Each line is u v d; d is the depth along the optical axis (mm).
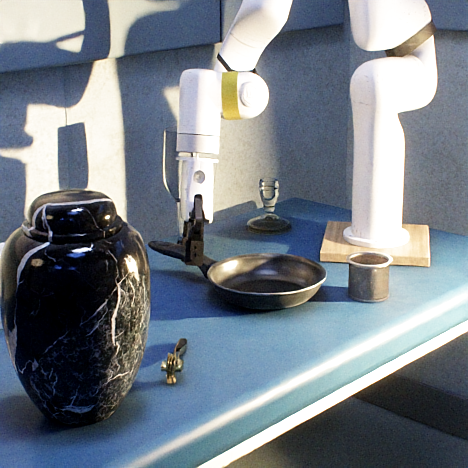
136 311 1316
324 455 2582
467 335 2594
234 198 2443
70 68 2025
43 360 1293
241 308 1743
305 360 1545
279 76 2485
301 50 2529
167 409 1400
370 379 1718
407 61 1958
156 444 1319
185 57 2246
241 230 2158
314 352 1572
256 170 2483
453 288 1828
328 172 2695
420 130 2570
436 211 2584
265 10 1846
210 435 1378
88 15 2008
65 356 1285
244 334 1639
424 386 2705
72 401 1320
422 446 2625
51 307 1267
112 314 1286
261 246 2056
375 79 1907
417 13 1950
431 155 2563
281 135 2529
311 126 2609
